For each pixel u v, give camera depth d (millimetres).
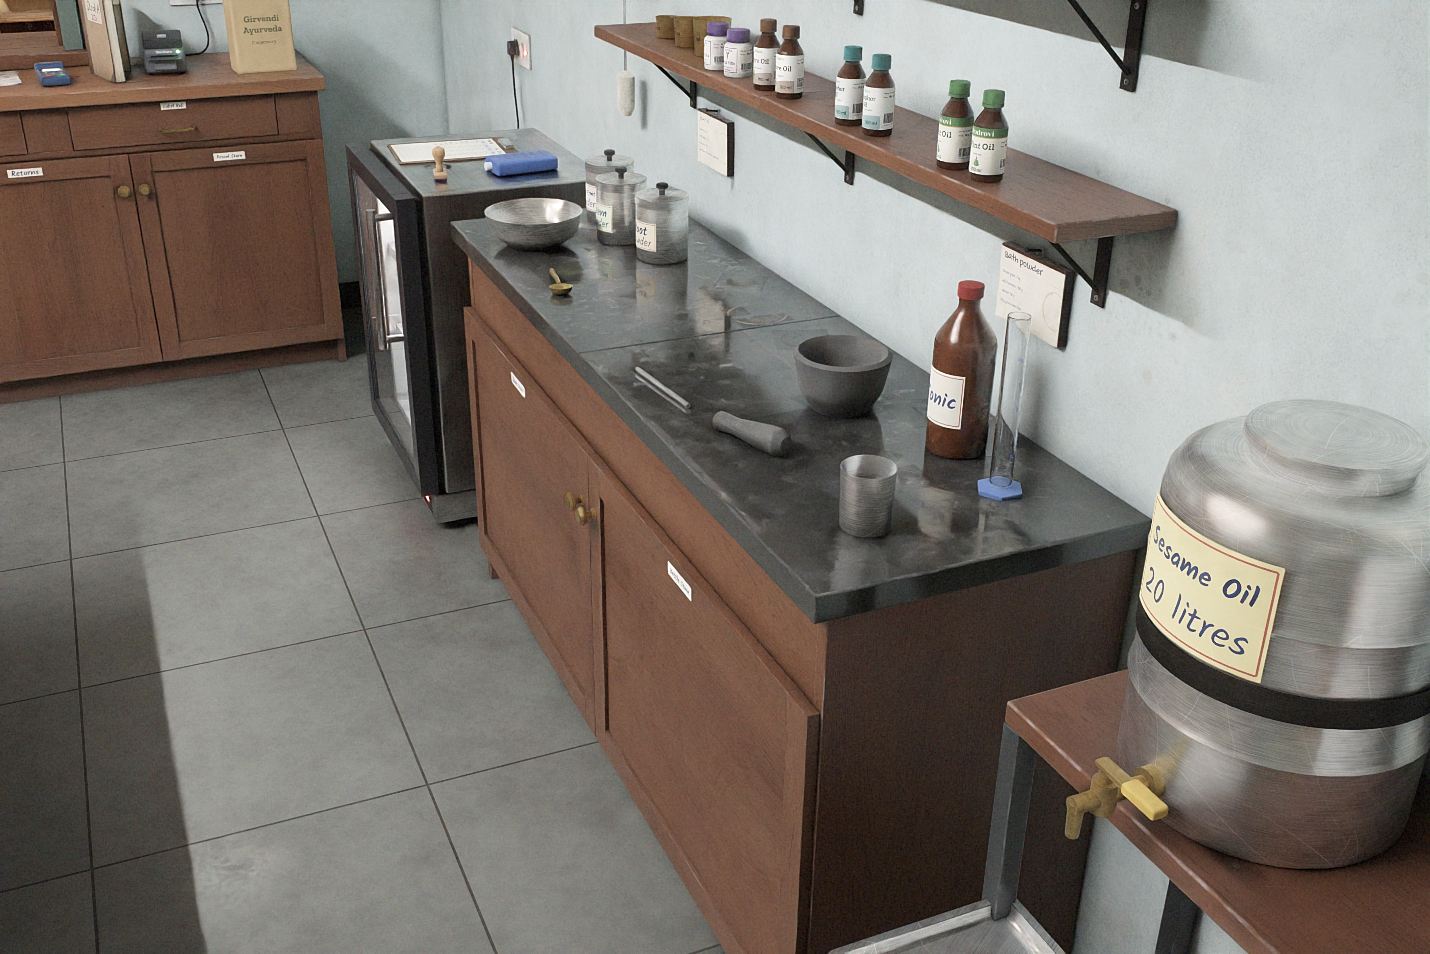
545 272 2730
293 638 3160
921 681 1806
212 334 4448
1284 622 1249
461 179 3364
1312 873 1351
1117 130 1775
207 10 4549
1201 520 1285
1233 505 1261
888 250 2344
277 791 2681
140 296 4304
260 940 2336
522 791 2689
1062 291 1906
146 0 4466
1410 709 1279
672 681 2240
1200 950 1898
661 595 2219
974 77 2038
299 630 3190
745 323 2484
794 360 2326
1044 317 1953
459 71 4739
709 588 2032
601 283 2674
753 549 1795
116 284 4269
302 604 3291
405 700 2951
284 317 4519
